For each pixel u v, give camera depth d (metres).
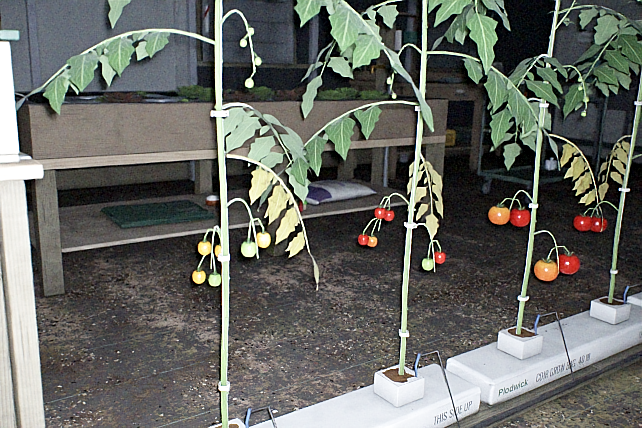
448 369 1.990
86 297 2.759
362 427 1.599
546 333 2.199
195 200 3.875
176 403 1.930
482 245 3.735
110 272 3.088
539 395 1.958
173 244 3.583
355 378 2.114
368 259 3.407
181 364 2.177
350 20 1.105
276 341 2.376
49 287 2.753
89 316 2.558
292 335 2.432
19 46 4.551
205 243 1.398
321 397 1.988
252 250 1.237
